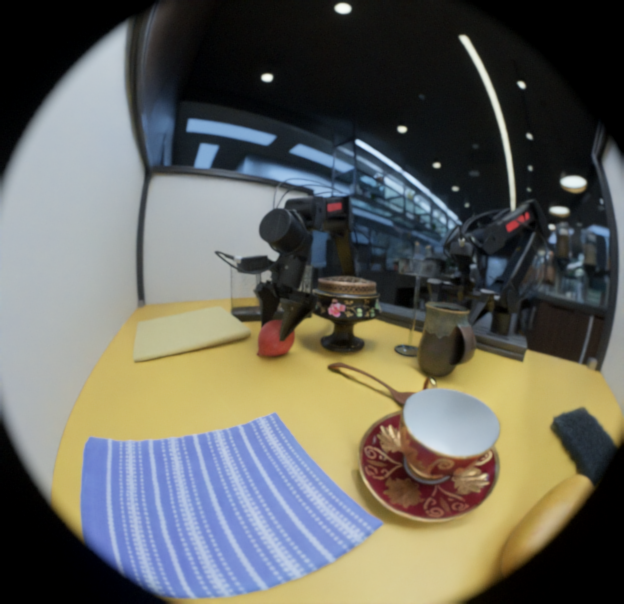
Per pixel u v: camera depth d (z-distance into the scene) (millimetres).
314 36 700
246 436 173
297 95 1594
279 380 313
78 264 188
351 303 384
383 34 581
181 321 469
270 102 1698
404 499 103
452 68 721
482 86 753
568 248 668
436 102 1324
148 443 120
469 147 1963
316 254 5138
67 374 123
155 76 310
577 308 587
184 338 386
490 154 1875
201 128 1690
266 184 974
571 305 634
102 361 247
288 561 52
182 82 823
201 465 125
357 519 89
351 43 762
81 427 96
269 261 358
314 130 2179
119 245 421
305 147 2459
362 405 256
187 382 268
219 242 896
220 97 1367
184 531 55
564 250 699
